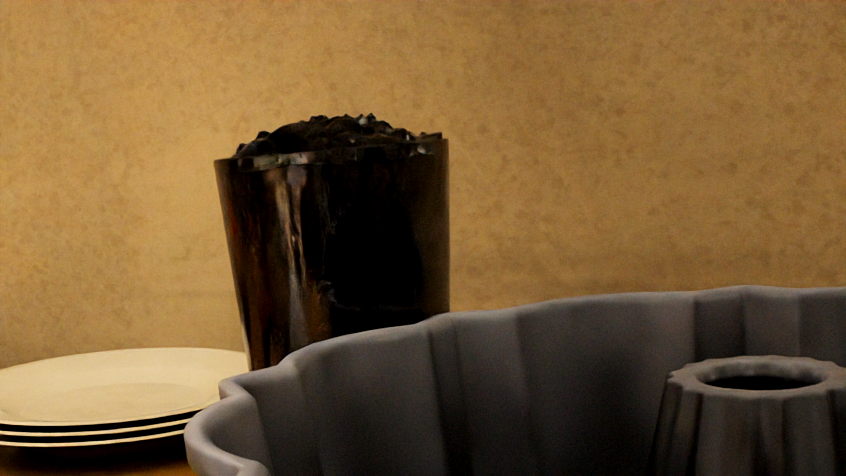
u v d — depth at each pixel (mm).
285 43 814
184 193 880
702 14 658
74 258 944
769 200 656
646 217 701
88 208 929
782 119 643
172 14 858
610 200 712
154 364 772
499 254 759
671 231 694
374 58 781
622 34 688
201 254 882
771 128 648
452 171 766
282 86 822
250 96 837
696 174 679
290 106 821
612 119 702
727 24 650
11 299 986
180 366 760
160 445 650
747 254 670
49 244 955
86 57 904
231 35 835
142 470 625
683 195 686
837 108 623
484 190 757
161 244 899
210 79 851
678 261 695
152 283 910
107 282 932
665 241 697
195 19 848
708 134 670
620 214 710
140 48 877
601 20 693
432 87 763
